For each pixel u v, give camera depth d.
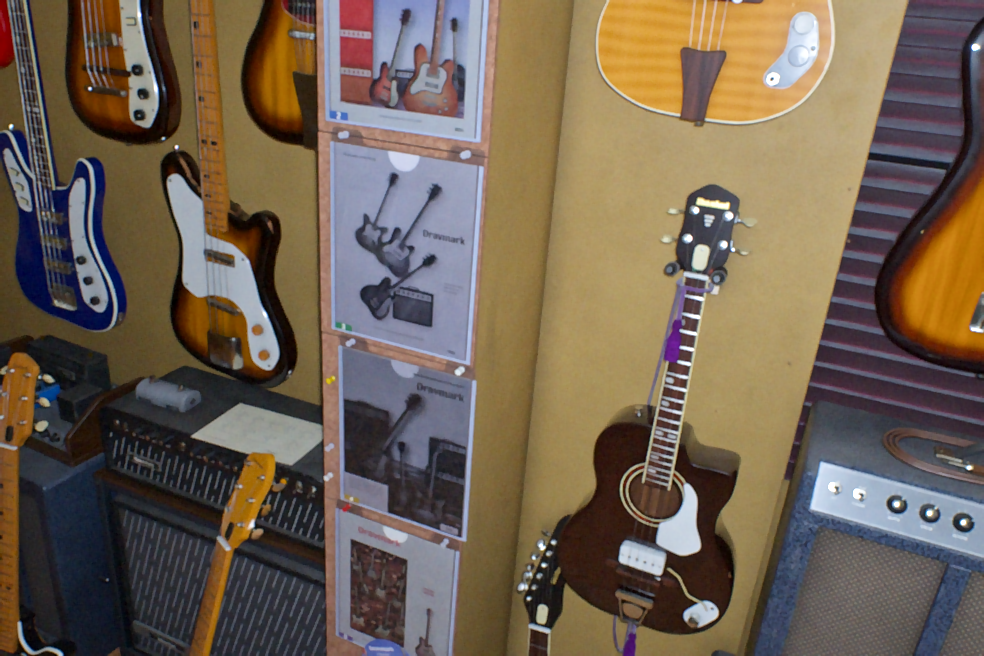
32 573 1.999
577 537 1.319
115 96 1.639
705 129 1.153
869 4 1.019
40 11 1.837
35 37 1.689
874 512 1.003
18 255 1.942
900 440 1.097
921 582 1.015
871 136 1.069
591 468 1.433
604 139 1.219
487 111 0.969
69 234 1.841
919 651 1.033
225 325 1.734
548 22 1.089
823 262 1.149
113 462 1.826
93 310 1.898
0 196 2.118
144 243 1.957
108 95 1.646
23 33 1.676
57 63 1.871
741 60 0.991
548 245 1.316
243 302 1.686
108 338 2.136
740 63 0.993
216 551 1.451
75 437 1.849
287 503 1.633
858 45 1.039
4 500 1.617
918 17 1.131
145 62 1.586
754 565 1.365
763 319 1.213
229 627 1.856
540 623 1.469
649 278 1.266
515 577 1.597
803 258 1.159
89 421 1.875
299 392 1.914
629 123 1.195
